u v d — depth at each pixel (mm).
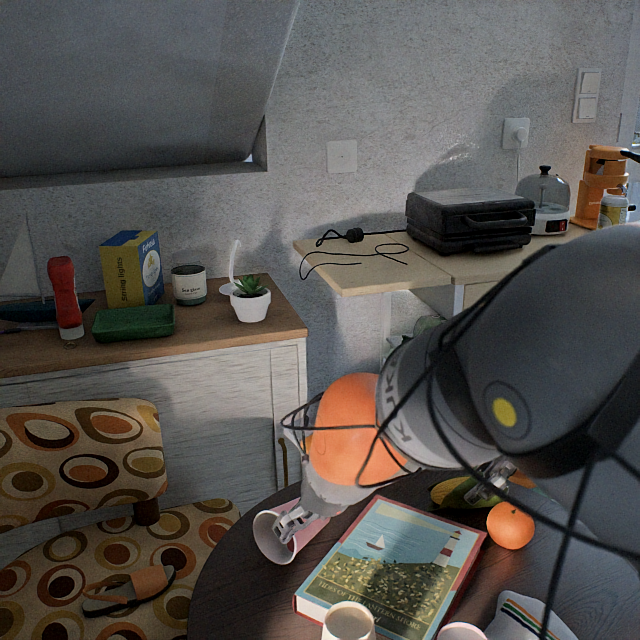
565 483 370
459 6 1585
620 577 935
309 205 1662
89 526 1259
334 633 715
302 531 967
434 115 1673
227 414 1374
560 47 1706
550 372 352
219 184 1573
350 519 1075
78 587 1090
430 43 1598
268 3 1105
